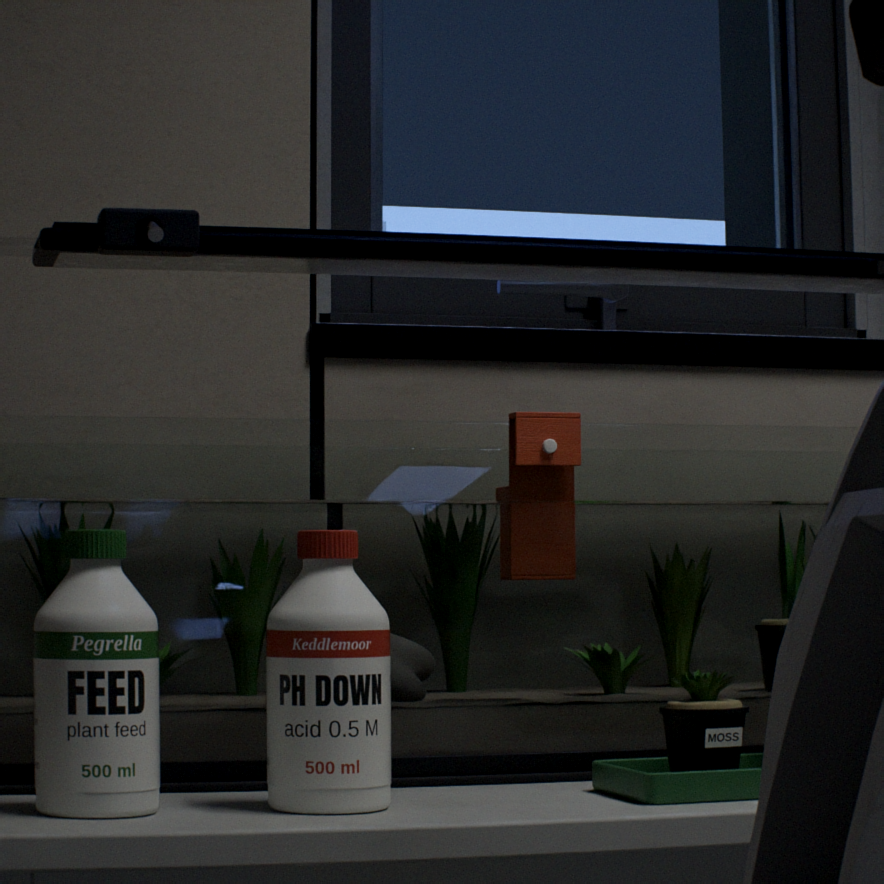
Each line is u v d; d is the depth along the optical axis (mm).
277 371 1721
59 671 1200
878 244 2079
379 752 1241
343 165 1968
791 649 664
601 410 1791
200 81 1718
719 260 1589
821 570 662
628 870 1240
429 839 1177
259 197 1725
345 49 1975
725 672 1351
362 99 1977
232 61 1726
